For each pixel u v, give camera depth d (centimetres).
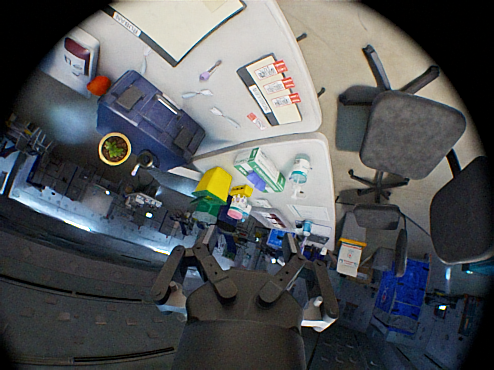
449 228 26.3
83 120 144.8
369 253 348.2
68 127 164.5
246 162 55.8
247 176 61.7
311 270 12.5
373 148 49.4
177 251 12.9
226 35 16.4
